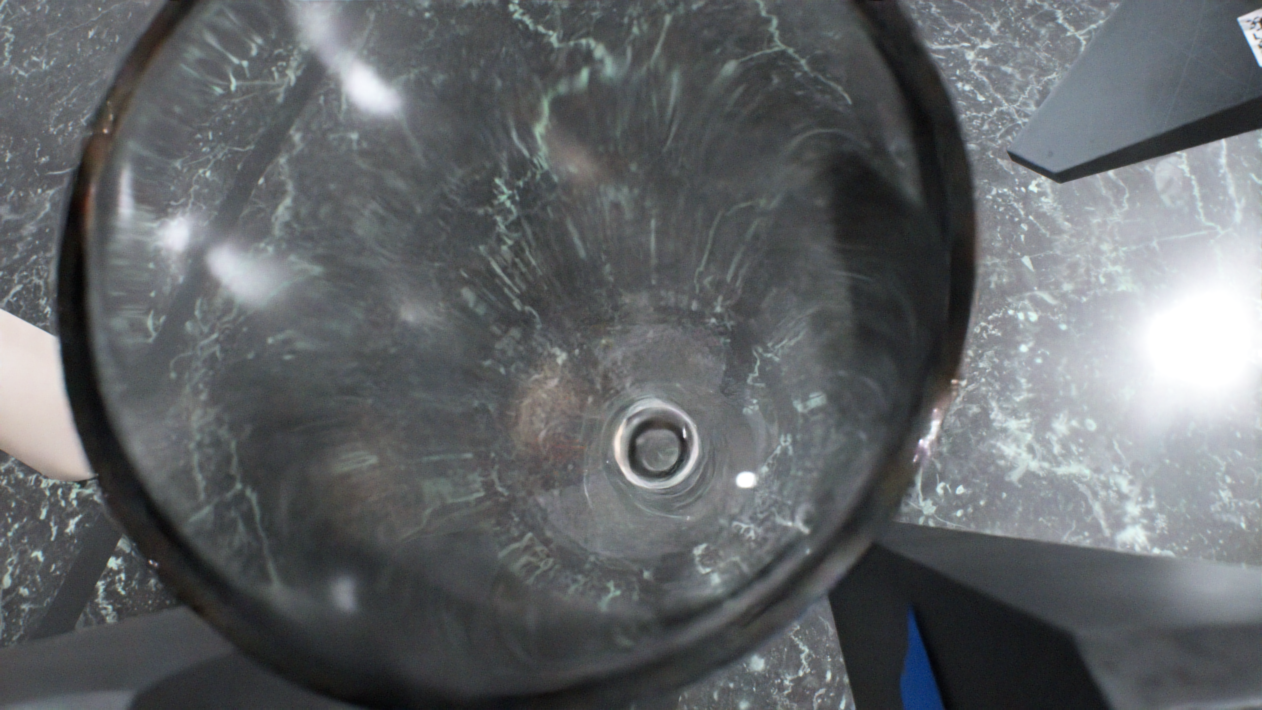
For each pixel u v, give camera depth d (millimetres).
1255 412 387
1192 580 64
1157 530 371
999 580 70
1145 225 429
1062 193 441
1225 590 60
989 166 451
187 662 61
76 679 57
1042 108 179
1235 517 370
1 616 404
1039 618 55
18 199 503
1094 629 51
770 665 364
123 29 550
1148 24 171
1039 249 429
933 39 487
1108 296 416
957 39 485
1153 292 415
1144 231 428
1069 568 74
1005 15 489
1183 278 416
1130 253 424
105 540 414
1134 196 436
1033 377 404
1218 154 441
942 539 100
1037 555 82
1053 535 375
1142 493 378
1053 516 378
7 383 360
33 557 414
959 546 93
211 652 64
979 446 393
